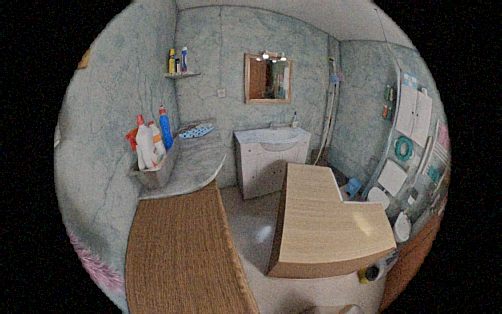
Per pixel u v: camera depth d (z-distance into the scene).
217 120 1.372
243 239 1.205
